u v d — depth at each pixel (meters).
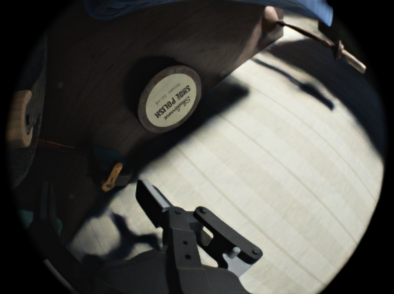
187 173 0.176
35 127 0.065
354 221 0.083
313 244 0.099
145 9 0.083
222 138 0.181
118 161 0.117
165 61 0.137
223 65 0.195
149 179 0.186
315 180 0.129
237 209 0.145
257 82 0.202
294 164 0.144
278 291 0.084
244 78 0.211
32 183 0.085
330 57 0.186
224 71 0.205
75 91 0.091
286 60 0.208
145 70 0.128
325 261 0.080
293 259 0.100
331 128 0.142
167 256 0.058
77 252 0.163
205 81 0.195
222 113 0.196
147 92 0.122
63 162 0.116
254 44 0.203
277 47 0.228
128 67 0.116
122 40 0.093
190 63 0.159
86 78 0.093
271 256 0.111
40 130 0.078
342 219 0.094
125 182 0.148
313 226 0.108
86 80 0.094
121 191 0.190
